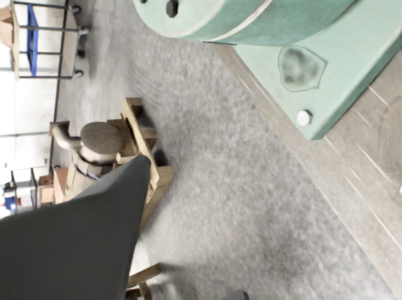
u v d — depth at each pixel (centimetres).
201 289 235.8
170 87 240.4
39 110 547.4
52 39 464.5
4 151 582.2
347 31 32.0
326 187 39.1
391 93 31.8
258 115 170.3
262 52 41.5
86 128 264.2
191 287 247.4
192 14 27.4
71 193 307.2
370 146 34.1
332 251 142.2
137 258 331.2
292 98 38.5
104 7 331.0
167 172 247.4
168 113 247.0
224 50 51.6
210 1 25.3
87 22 380.0
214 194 209.9
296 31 31.2
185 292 256.1
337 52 33.1
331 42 33.5
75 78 446.5
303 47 36.4
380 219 34.0
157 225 284.1
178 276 262.7
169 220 264.7
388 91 32.0
